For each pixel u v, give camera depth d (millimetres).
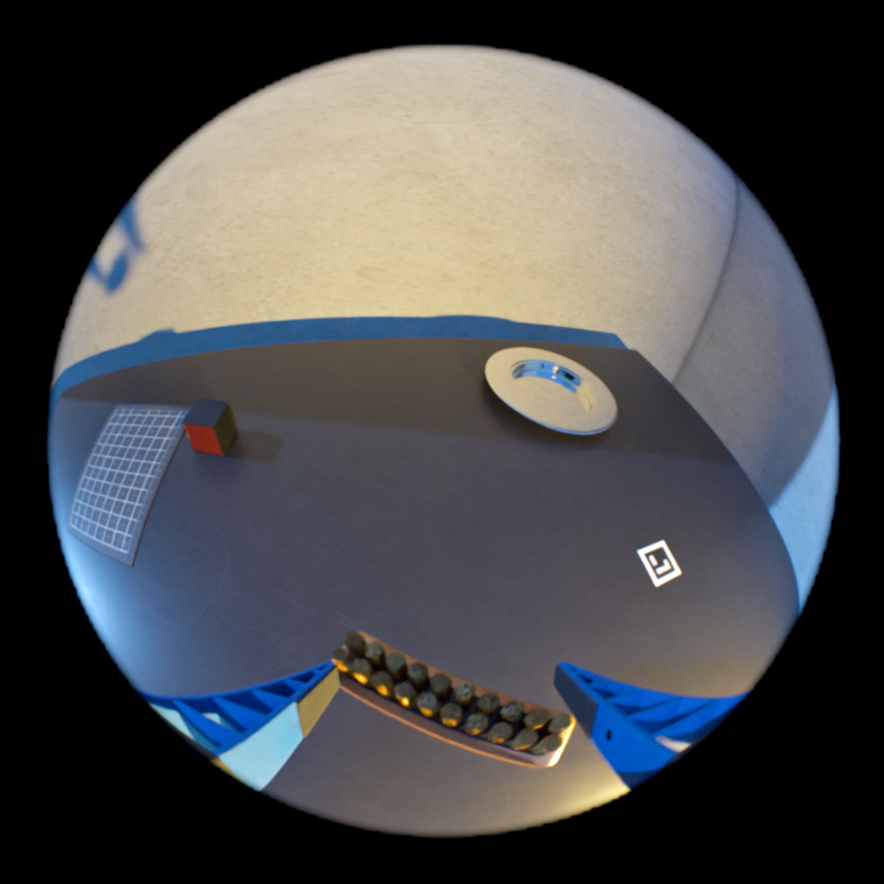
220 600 299
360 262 756
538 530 438
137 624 233
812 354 562
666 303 1017
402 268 793
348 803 164
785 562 426
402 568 375
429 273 818
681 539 455
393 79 417
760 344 840
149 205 424
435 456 504
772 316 745
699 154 542
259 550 354
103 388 478
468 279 851
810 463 629
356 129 513
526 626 343
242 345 817
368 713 254
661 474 555
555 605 365
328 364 625
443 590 363
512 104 510
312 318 826
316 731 227
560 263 861
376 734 238
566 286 917
